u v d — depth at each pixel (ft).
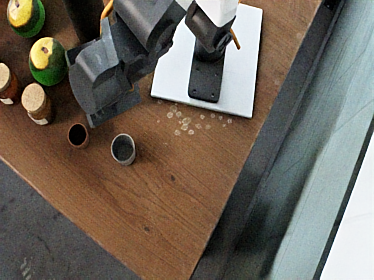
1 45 2.292
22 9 2.142
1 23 2.324
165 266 2.232
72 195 2.197
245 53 2.650
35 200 4.885
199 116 2.503
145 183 2.320
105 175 2.273
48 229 4.843
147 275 2.195
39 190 2.155
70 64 1.750
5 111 2.206
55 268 4.749
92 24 2.194
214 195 2.404
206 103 2.497
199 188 2.392
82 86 1.430
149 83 2.476
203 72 2.509
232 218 5.483
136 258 2.203
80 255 4.871
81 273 4.819
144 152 2.364
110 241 2.190
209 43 2.140
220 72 2.537
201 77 2.497
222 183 2.434
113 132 2.346
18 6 2.145
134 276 4.979
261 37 2.751
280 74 2.715
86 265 4.860
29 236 4.756
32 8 2.183
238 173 2.476
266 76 2.686
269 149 5.864
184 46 2.556
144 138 2.384
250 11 2.739
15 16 2.137
